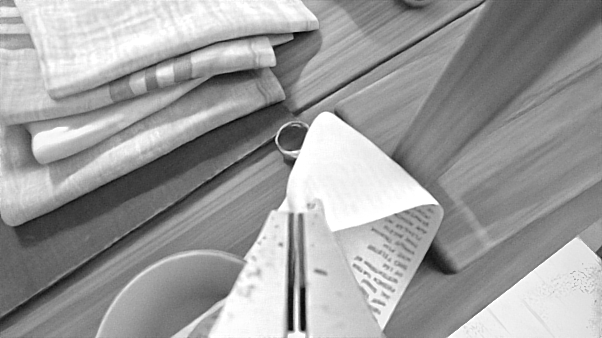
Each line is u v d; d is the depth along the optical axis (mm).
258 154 194
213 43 196
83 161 183
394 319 165
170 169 189
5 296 170
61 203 179
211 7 204
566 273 298
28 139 191
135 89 184
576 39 68
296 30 210
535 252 173
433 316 165
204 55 188
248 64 189
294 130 199
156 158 188
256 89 194
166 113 194
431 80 189
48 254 176
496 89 91
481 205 166
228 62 187
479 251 159
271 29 202
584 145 174
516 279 170
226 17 196
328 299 79
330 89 207
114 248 180
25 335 167
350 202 134
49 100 183
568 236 176
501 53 84
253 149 192
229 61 187
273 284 84
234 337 70
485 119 100
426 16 222
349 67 211
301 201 120
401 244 170
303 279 89
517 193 167
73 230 180
